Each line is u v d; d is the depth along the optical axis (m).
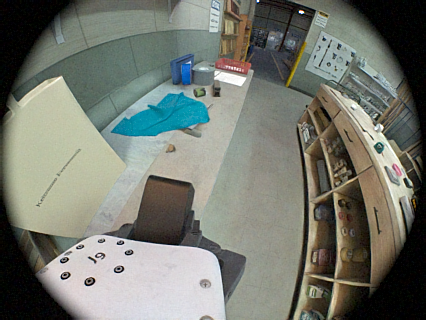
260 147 1.638
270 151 1.611
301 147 1.682
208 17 0.789
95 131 0.211
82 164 0.198
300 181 1.363
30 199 0.092
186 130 0.447
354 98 2.328
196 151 0.399
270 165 1.475
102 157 0.249
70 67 0.214
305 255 0.842
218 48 1.338
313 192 1.154
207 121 0.485
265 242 0.966
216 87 0.579
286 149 1.660
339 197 0.780
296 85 3.132
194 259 0.057
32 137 0.089
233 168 1.416
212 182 0.341
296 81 3.038
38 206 0.106
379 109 1.925
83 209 0.213
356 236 0.569
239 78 0.831
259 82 3.163
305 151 1.474
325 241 0.837
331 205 0.997
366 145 0.551
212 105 0.557
